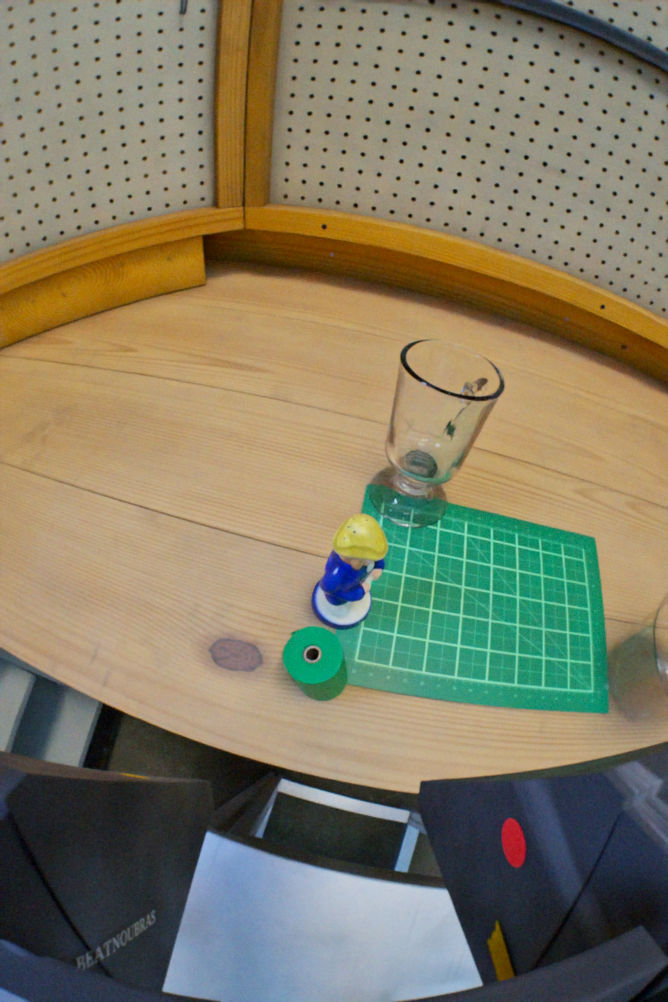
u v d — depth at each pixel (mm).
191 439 386
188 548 321
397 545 344
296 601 309
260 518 346
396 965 172
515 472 412
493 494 391
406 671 285
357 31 269
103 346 459
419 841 937
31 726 746
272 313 527
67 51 195
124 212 414
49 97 233
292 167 438
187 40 254
